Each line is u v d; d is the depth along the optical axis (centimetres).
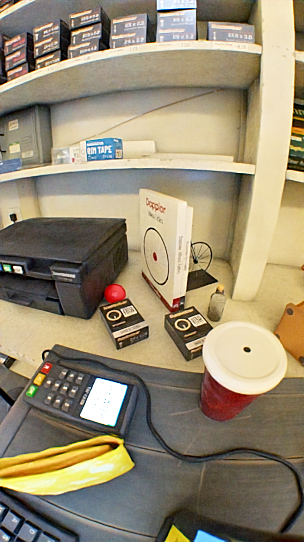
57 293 49.9
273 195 41.2
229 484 15.6
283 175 38.5
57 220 67.4
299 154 38.9
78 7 31.6
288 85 28.8
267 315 50.4
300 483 13.5
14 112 58.6
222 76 41.9
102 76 43.2
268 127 34.4
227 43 27.5
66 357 31.7
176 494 15.2
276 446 18.7
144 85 52.2
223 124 56.9
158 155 50.0
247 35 26.3
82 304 46.3
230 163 40.5
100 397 24.3
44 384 25.2
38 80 38.7
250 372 16.7
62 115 64.1
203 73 41.4
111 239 58.4
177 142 63.0
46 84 42.4
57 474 9.4
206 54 31.2
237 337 20.7
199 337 40.1
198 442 20.8
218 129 58.1
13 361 64.7
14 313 50.9
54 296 48.8
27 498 13.0
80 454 11.1
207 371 19.9
